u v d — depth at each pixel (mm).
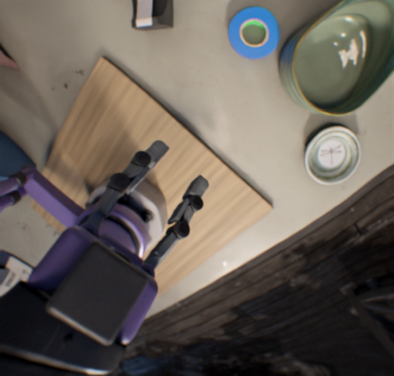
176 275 504
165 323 2090
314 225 1393
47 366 80
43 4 307
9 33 330
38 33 322
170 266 494
